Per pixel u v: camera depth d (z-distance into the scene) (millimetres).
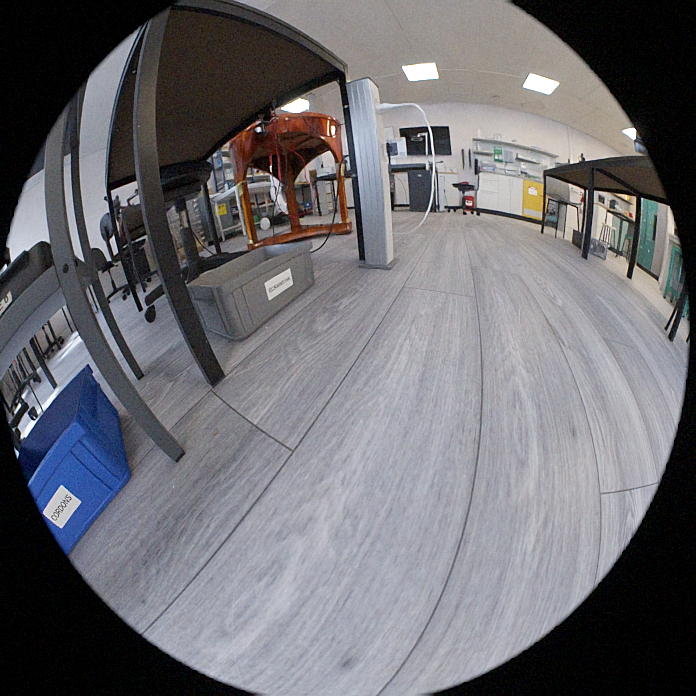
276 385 297
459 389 245
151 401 275
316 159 3387
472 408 218
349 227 1324
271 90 460
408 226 1458
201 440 218
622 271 637
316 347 362
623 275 556
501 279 519
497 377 245
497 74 1150
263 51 234
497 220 2230
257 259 626
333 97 2866
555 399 183
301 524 142
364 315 430
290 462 198
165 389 302
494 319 359
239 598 74
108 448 130
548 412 174
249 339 410
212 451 206
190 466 185
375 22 769
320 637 52
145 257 2248
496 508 118
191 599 55
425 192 2716
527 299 408
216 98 381
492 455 163
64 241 51
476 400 225
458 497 141
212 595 68
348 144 549
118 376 124
